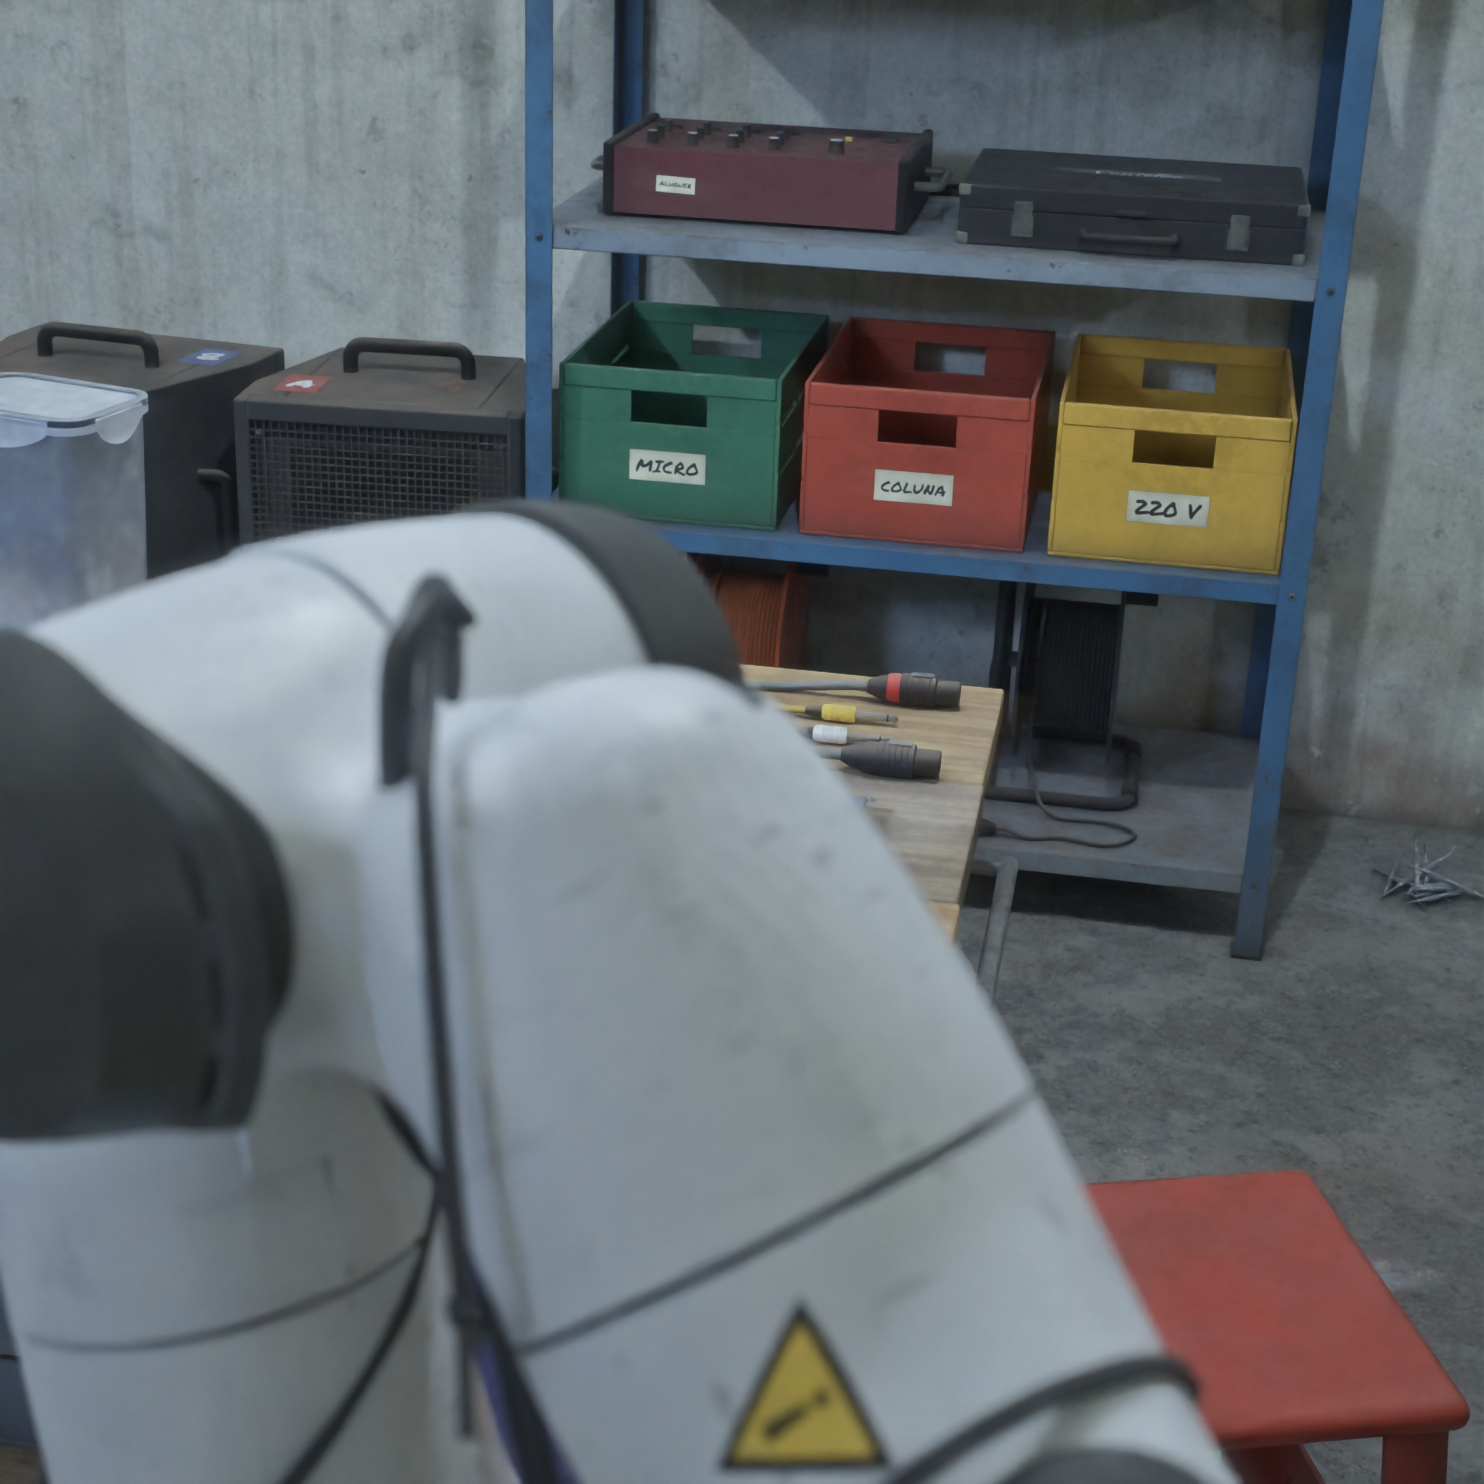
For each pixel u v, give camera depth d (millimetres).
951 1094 423
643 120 3193
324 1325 571
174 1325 560
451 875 430
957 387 3396
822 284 3468
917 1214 410
